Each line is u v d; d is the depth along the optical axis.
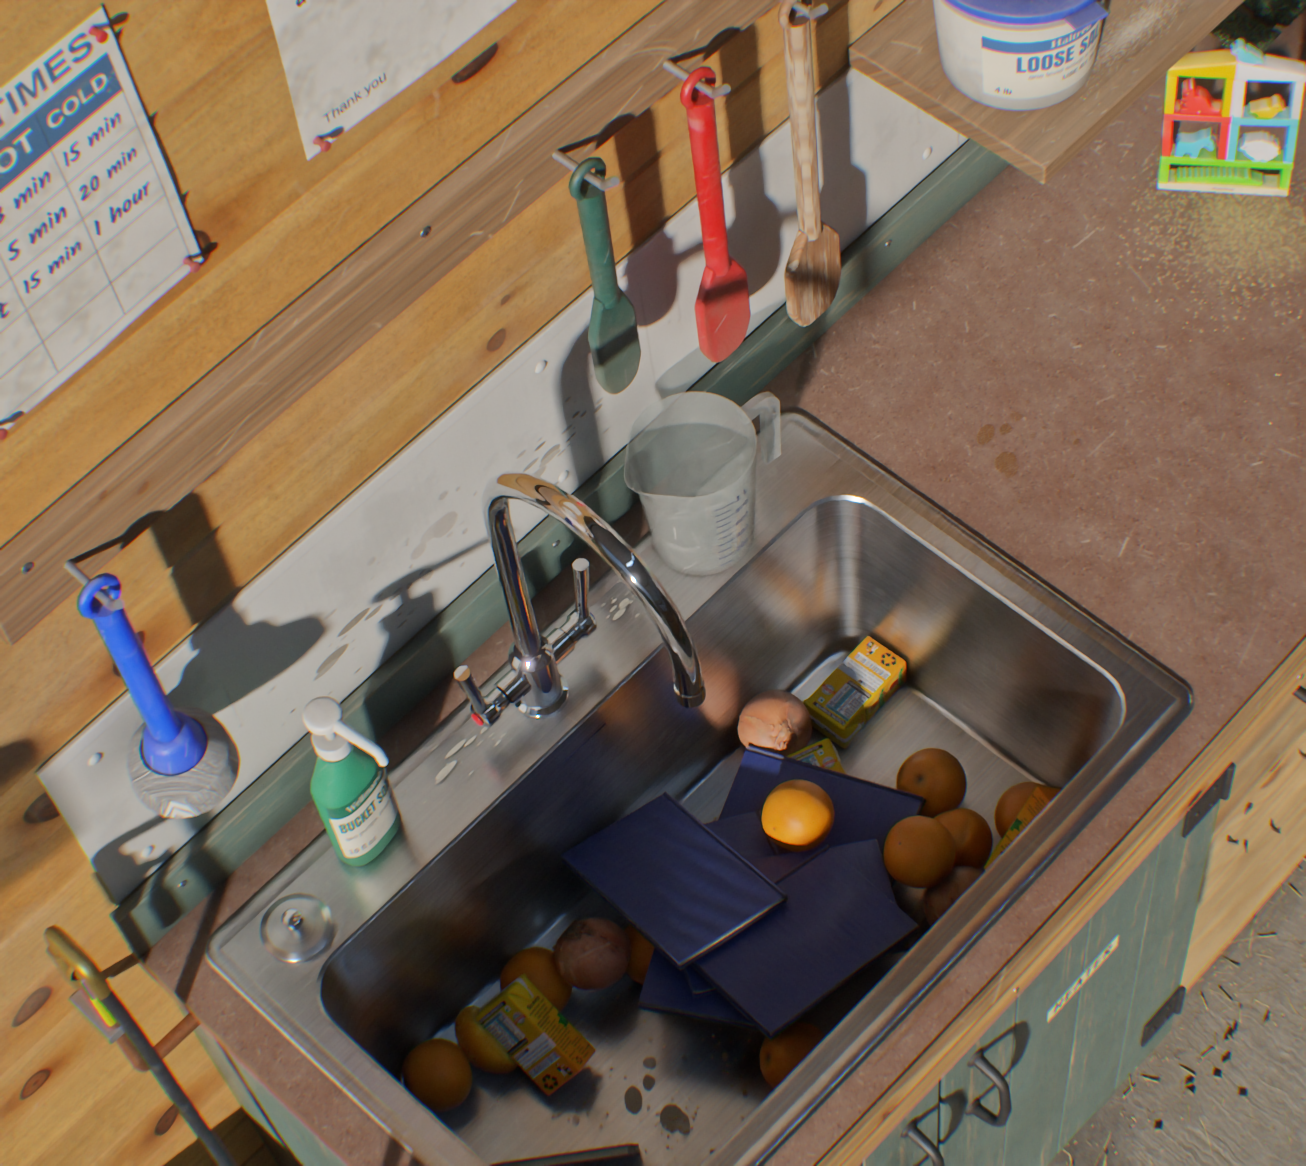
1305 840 3.170
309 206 1.933
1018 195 2.731
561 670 2.459
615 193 2.245
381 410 2.163
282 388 2.004
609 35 2.098
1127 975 2.696
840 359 2.632
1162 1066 3.132
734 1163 2.179
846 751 2.684
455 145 2.028
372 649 2.365
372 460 2.195
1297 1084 3.101
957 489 2.535
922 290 2.672
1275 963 3.191
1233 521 2.487
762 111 2.347
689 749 2.628
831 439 2.575
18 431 1.831
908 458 2.559
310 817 2.398
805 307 2.489
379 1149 2.214
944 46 2.323
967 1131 2.557
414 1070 2.460
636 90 2.136
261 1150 2.797
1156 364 2.596
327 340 2.013
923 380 2.609
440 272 2.075
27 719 2.029
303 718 2.186
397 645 2.395
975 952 2.268
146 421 1.935
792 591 2.608
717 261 2.308
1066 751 2.562
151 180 1.775
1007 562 2.480
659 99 2.208
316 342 2.003
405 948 2.411
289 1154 2.671
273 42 1.794
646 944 2.509
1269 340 2.601
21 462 1.847
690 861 2.520
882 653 2.694
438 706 2.452
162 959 2.331
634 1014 2.544
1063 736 2.547
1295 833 3.177
